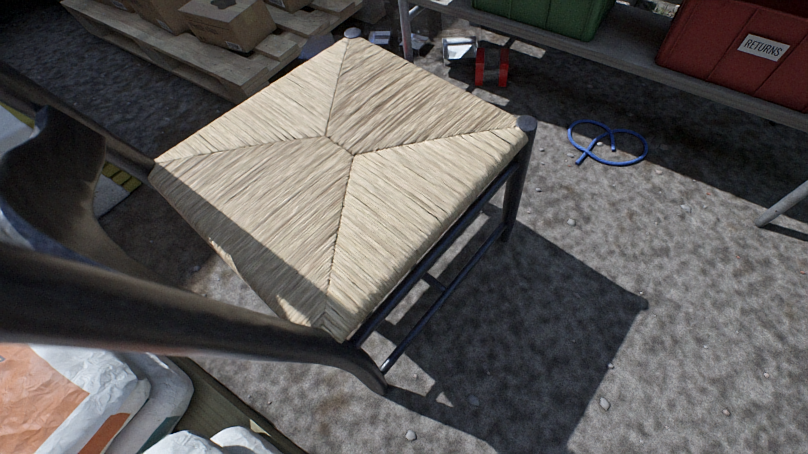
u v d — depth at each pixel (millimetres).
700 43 834
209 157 546
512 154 564
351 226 479
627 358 829
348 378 813
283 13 1350
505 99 1290
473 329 869
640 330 862
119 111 1282
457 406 782
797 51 747
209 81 1332
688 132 1201
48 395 545
